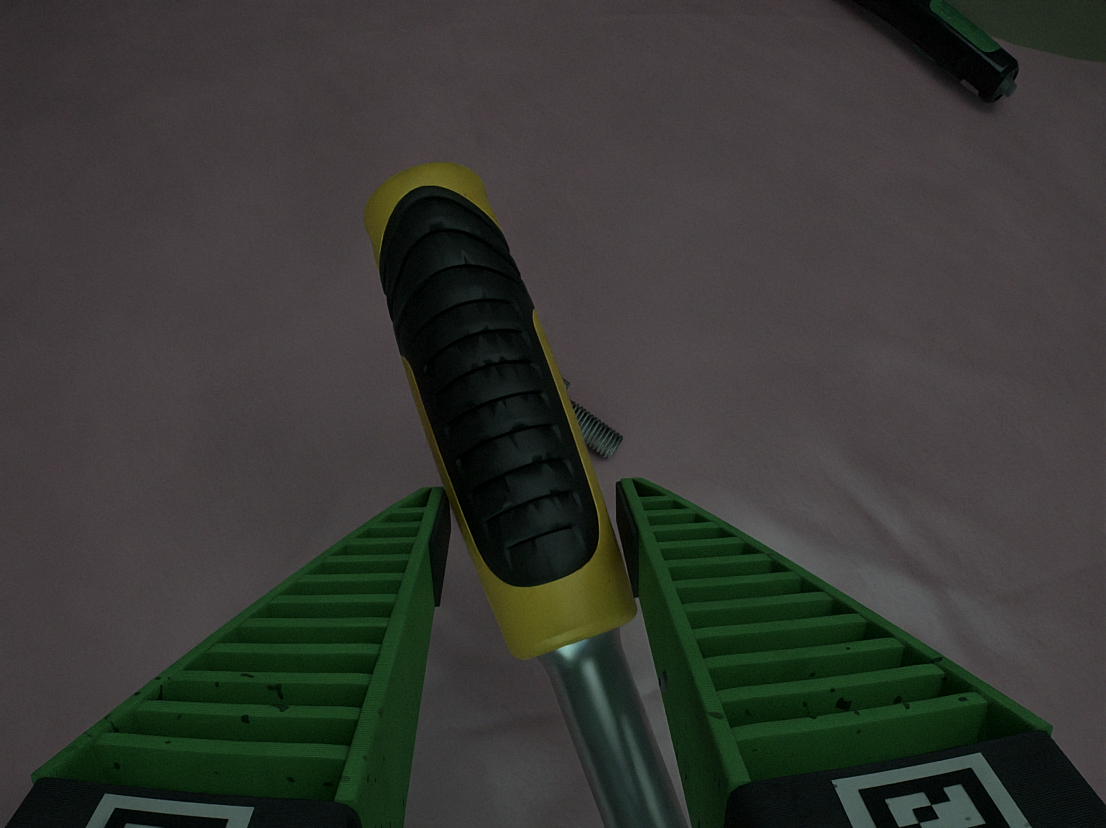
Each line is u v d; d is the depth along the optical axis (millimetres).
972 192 384
